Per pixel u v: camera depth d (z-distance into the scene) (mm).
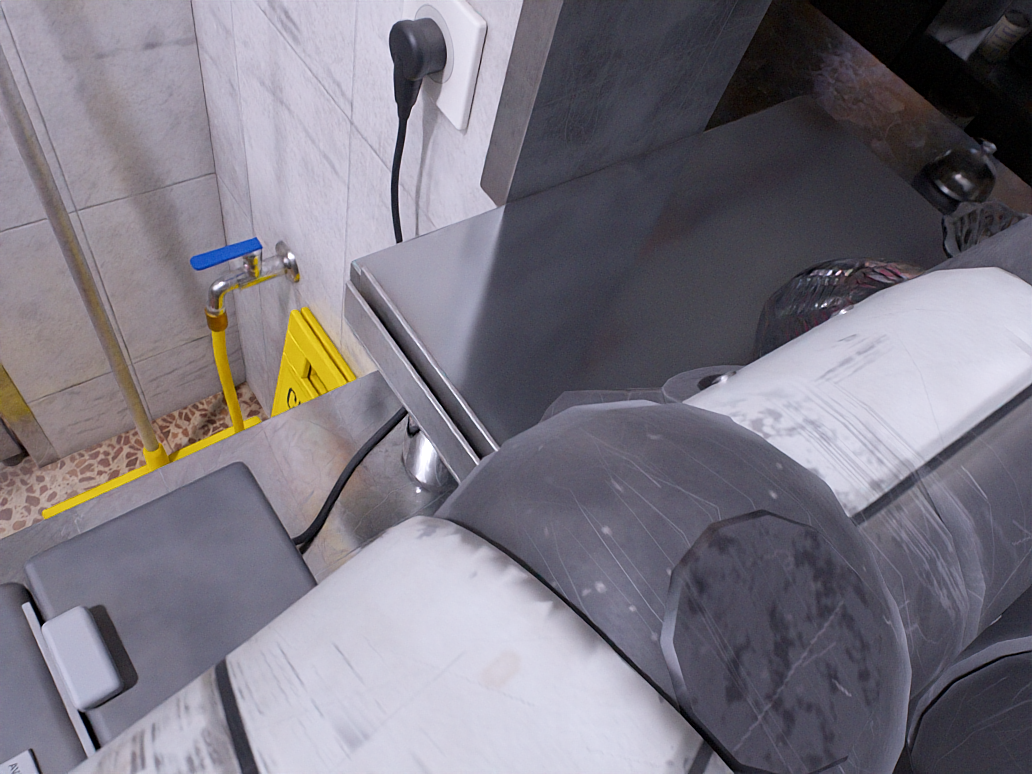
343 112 700
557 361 474
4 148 903
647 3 460
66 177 981
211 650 408
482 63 503
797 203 615
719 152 627
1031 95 2097
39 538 532
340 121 713
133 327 1270
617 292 517
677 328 512
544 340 480
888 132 1009
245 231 1127
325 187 809
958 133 1048
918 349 53
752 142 645
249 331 1381
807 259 581
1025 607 63
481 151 547
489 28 483
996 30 2102
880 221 627
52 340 1184
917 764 63
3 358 1153
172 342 1359
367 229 767
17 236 1005
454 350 460
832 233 605
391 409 650
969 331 55
